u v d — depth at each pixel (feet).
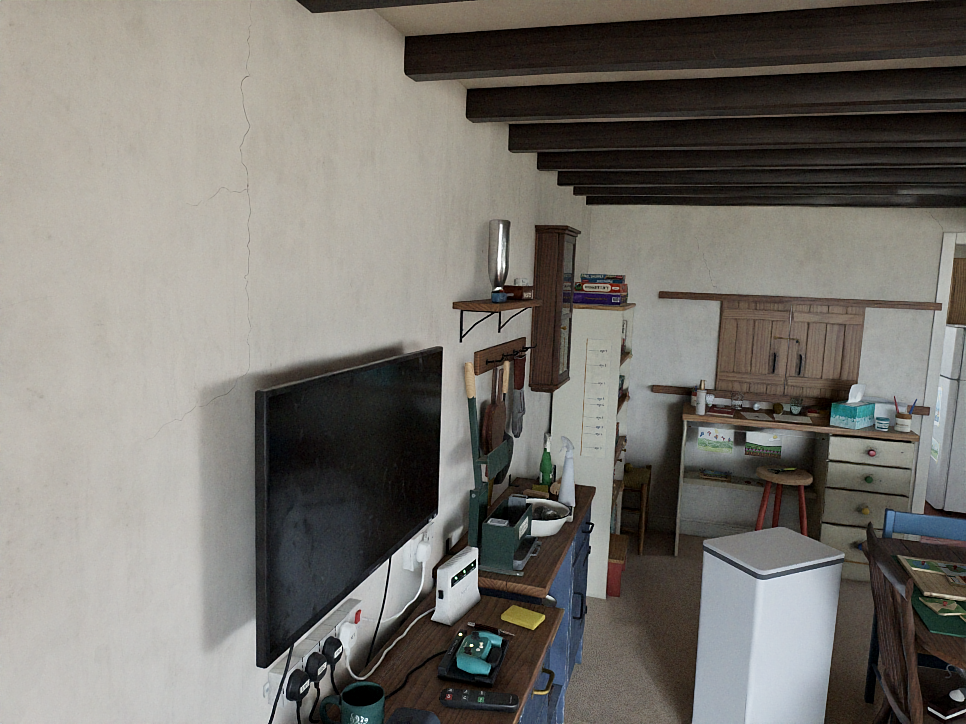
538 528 7.549
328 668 4.815
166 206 3.052
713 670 7.851
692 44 4.690
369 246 4.961
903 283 13.279
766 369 14.082
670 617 11.249
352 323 4.796
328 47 4.244
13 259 2.387
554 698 8.120
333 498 3.930
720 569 7.705
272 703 4.094
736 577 7.490
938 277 13.065
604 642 10.399
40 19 2.420
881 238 13.309
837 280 13.612
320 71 4.177
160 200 3.016
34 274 2.467
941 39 4.267
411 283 5.740
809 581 7.528
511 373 9.179
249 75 3.537
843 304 13.478
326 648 4.478
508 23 4.931
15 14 2.333
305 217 4.131
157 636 3.187
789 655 7.551
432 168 6.005
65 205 2.568
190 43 3.123
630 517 15.285
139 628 3.075
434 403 5.391
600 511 11.664
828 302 13.553
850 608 11.802
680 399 14.747
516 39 5.035
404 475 4.911
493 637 5.347
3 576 2.435
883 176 9.795
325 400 3.765
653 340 14.784
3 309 2.365
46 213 2.495
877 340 13.515
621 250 14.784
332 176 4.398
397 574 5.893
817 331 13.726
